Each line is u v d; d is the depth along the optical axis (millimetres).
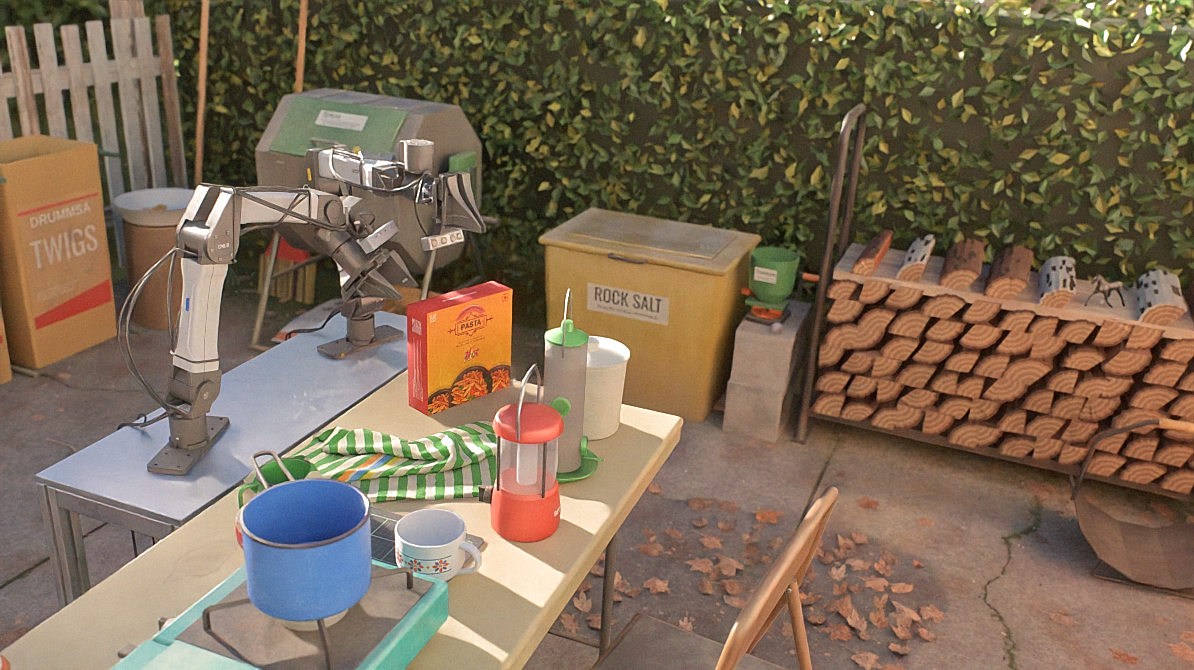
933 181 3515
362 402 1982
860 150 3384
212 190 1747
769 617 1758
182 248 1734
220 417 1914
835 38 3459
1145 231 3389
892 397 3280
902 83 3534
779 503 3092
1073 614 2657
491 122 4107
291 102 3715
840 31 3557
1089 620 2637
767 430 3448
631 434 1919
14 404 3417
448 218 1963
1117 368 2980
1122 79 3268
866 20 3512
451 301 1924
